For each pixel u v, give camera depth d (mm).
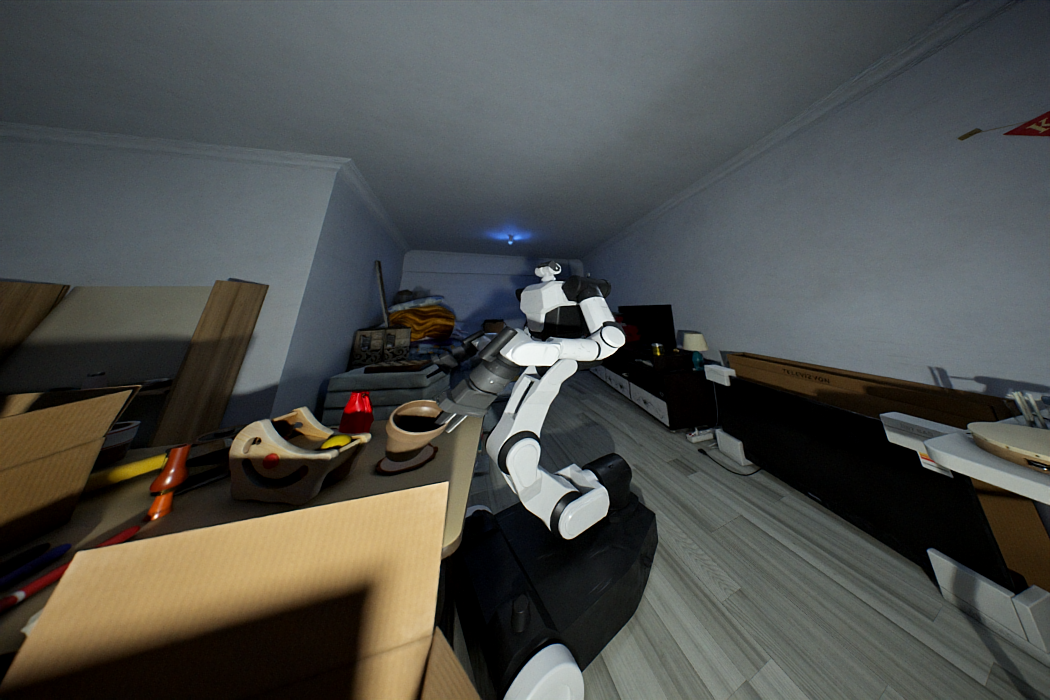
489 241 4016
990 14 928
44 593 314
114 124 1415
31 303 1210
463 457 583
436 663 279
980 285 935
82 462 434
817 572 844
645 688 597
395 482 503
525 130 1542
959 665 622
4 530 367
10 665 257
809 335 1452
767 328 1685
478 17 941
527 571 743
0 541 364
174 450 454
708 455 1514
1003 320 889
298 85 1202
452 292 4664
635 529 875
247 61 1083
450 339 3150
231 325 1328
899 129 1144
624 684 604
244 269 1529
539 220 3117
